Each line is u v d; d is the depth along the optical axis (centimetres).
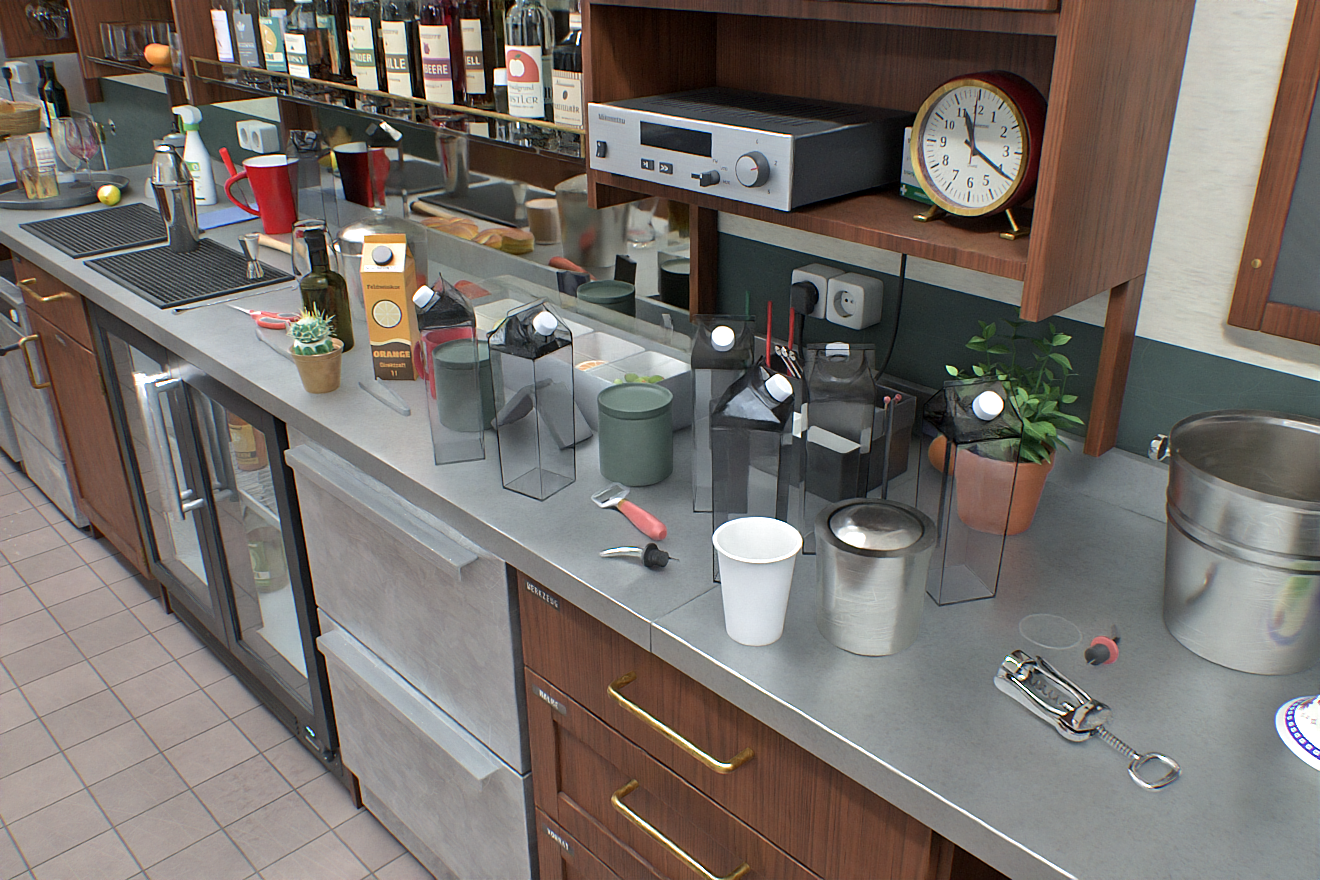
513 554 135.5
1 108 400.4
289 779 225.2
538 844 157.8
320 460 170.9
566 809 148.2
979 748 100.2
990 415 111.2
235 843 209.7
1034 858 88.9
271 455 188.1
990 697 106.7
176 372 211.3
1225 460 118.0
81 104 386.9
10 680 255.3
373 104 244.0
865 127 135.2
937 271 152.2
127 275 233.8
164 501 222.9
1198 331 128.7
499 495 144.8
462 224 232.6
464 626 154.0
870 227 126.9
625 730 131.1
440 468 152.1
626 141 146.4
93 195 295.0
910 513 114.8
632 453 144.0
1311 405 122.1
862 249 160.3
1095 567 127.8
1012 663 106.3
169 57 272.7
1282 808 93.2
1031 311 114.6
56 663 261.1
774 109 144.7
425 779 181.5
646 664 123.6
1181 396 132.5
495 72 185.4
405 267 174.5
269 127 283.1
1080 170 111.3
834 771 105.6
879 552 107.5
